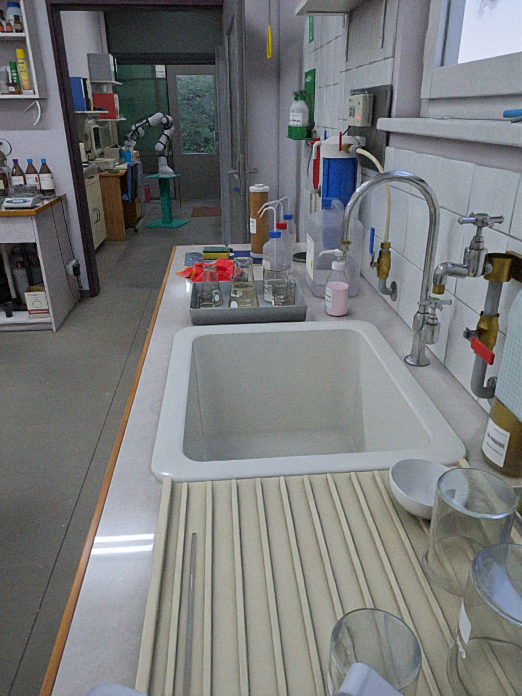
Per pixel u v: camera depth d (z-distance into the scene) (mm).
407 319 1297
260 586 576
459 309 1009
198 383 1257
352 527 658
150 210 7825
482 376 862
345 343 1279
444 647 508
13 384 2843
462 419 904
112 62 7027
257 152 3844
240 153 2732
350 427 1342
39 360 3116
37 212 3194
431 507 620
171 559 613
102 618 553
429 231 995
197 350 1236
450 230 1034
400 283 1338
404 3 1248
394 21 1301
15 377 2918
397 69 1314
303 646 510
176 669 490
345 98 1813
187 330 1247
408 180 946
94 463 2199
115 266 5001
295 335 1261
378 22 1422
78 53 6410
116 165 6509
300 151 2877
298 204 3031
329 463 774
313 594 566
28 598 1590
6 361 3106
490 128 816
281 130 3662
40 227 3289
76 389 2787
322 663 494
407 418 946
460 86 1079
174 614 538
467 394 983
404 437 962
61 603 1573
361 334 1238
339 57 1874
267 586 569
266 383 1303
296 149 3017
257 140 3809
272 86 3671
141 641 507
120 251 5537
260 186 1800
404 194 1281
